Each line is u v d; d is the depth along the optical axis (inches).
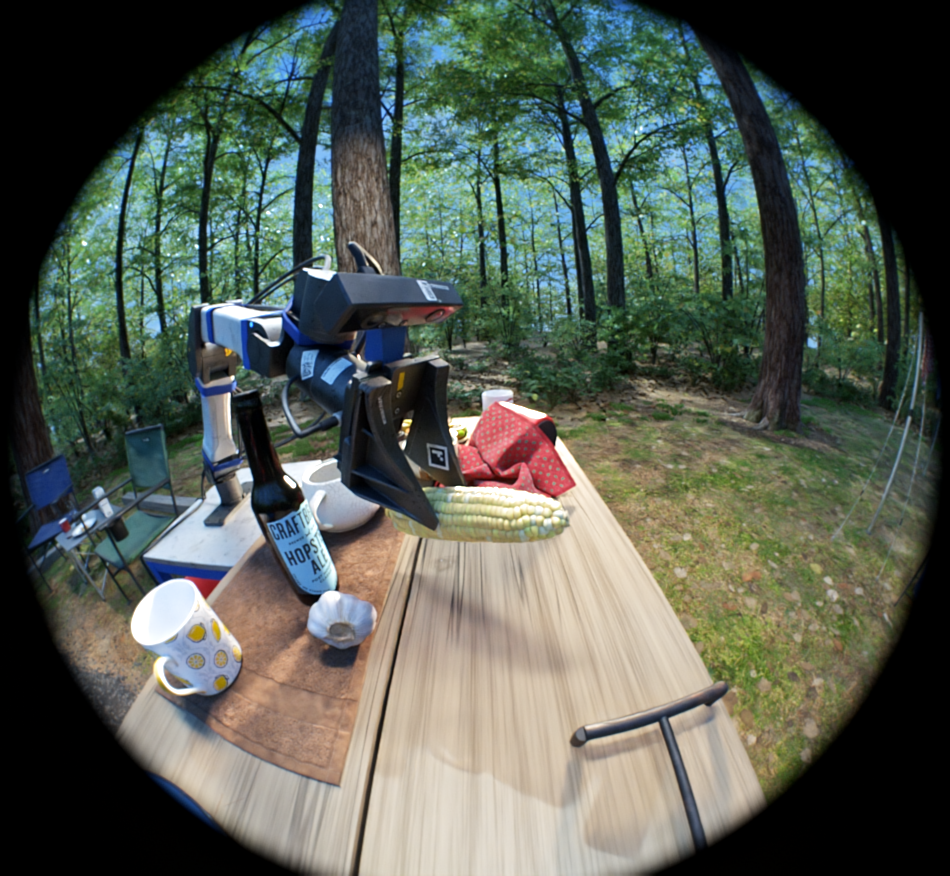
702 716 4.46
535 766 4.53
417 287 7.41
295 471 27.60
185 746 2.77
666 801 2.50
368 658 8.05
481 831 2.80
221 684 5.33
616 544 12.83
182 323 198.88
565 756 4.67
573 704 6.20
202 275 174.00
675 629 7.79
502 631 9.22
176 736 2.90
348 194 62.67
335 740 4.98
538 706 6.34
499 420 20.14
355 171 59.60
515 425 19.22
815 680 12.94
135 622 4.13
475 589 11.29
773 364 92.95
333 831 2.27
